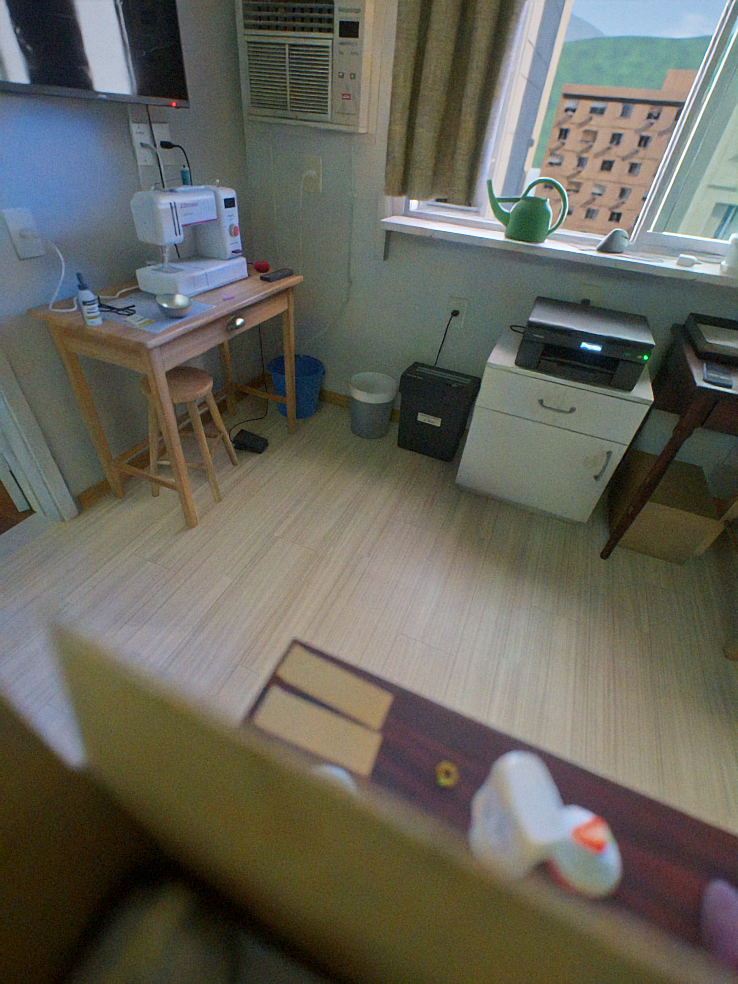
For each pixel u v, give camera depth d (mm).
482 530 1806
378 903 201
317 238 2026
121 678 208
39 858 267
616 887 452
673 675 1372
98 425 1578
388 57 1567
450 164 1559
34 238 1241
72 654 220
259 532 1700
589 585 1625
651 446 1972
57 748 256
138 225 1341
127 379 1729
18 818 244
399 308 2062
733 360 1365
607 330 1422
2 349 1279
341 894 212
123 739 237
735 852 483
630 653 1420
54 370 1452
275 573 1555
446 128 1485
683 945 423
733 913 424
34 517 1668
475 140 1417
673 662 1407
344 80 1573
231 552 1613
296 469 2020
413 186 1494
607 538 1828
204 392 1595
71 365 1416
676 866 469
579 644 1431
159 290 1444
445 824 482
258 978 354
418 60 1380
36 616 1357
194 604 1433
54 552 1550
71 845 291
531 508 1908
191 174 1709
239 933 372
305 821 196
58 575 1478
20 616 1353
